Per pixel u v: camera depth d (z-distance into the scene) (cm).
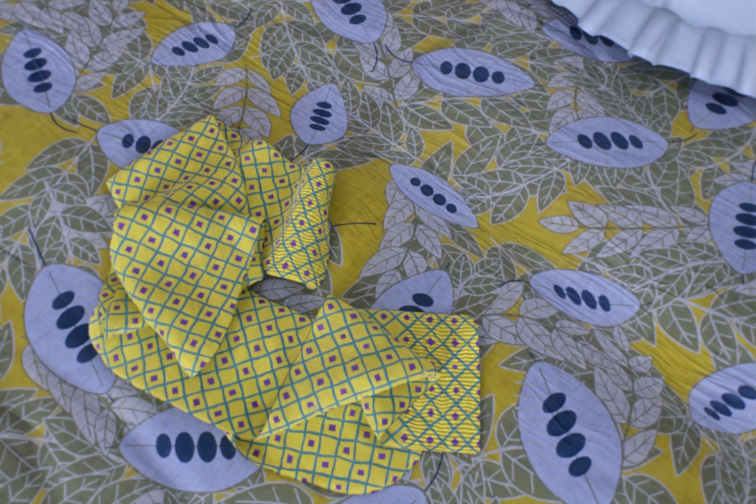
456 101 52.3
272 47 54.1
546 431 41.6
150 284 42.8
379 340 41.6
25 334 44.1
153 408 42.1
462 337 43.4
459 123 51.4
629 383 44.1
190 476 40.6
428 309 44.5
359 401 41.7
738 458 42.5
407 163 50.7
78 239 46.5
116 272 43.2
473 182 49.6
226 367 42.0
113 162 49.0
